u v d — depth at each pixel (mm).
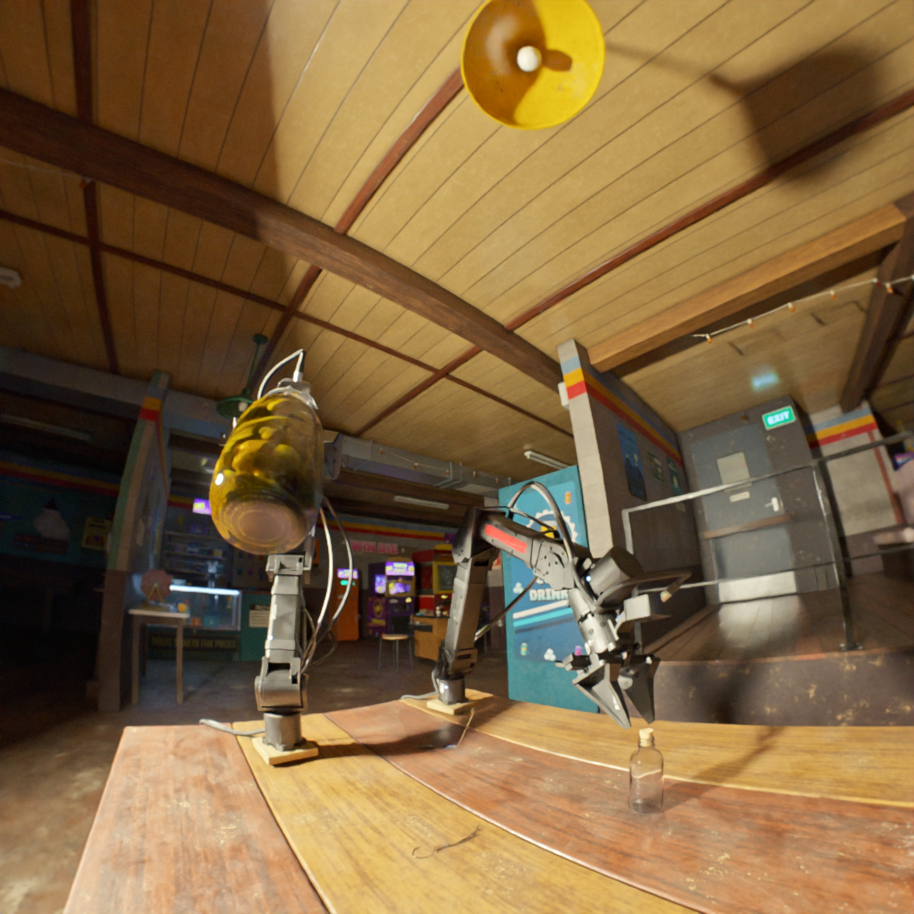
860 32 480
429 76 898
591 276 1875
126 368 2346
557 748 469
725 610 2804
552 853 232
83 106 685
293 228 1377
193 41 639
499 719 629
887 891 91
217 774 341
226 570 5550
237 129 978
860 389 2580
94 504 4255
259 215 1275
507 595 2518
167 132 902
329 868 212
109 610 1809
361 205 1422
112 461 3929
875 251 1276
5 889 349
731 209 1314
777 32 574
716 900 138
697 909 137
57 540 3706
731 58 695
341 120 1032
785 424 3077
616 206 1429
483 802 335
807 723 966
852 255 1235
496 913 167
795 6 490
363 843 254
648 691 353
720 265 1680
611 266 1788
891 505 2588
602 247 1687
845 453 1108
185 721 1770
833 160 915
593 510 2120
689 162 1134
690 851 193
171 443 3585
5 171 766
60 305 1561
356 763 437
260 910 153
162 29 576
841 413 3180
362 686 3241
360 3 643
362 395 3177
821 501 1170
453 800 345
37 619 3221
